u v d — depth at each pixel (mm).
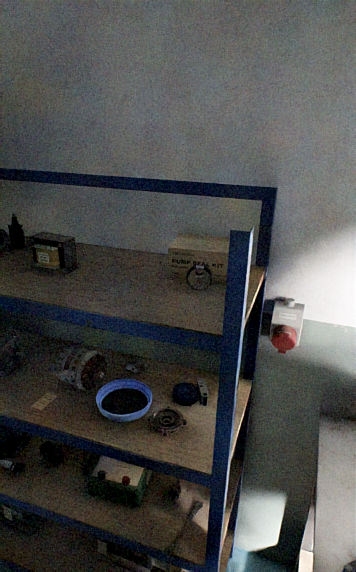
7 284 1162
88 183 1387
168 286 1156
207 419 1300
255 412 1565
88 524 1405
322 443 1306
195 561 1293
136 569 1662
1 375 1491
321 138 1121
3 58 1336
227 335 913
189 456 1166
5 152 1476
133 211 1399
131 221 1417
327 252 1237
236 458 1659
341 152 1118
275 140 1161
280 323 1295
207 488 1533
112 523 1406
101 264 1303
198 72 1158
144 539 1356
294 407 1497
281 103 1119
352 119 1079
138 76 1217
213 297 1094
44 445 1657
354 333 1310
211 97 1172
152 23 1147
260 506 1755
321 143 1125
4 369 1499
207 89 1167
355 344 1323
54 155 1415
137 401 1367
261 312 1324
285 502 1698
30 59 1307
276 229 1261
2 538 1796
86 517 1425
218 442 1049
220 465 1079
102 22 1190
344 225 1190
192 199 1312
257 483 1708
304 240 1245
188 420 1295
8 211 1577
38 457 1659
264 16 1053
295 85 1091
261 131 1164
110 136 1320
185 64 1161
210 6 1084
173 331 958
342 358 1358
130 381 1429
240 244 819
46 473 1589
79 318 1039
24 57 1311
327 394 1392
